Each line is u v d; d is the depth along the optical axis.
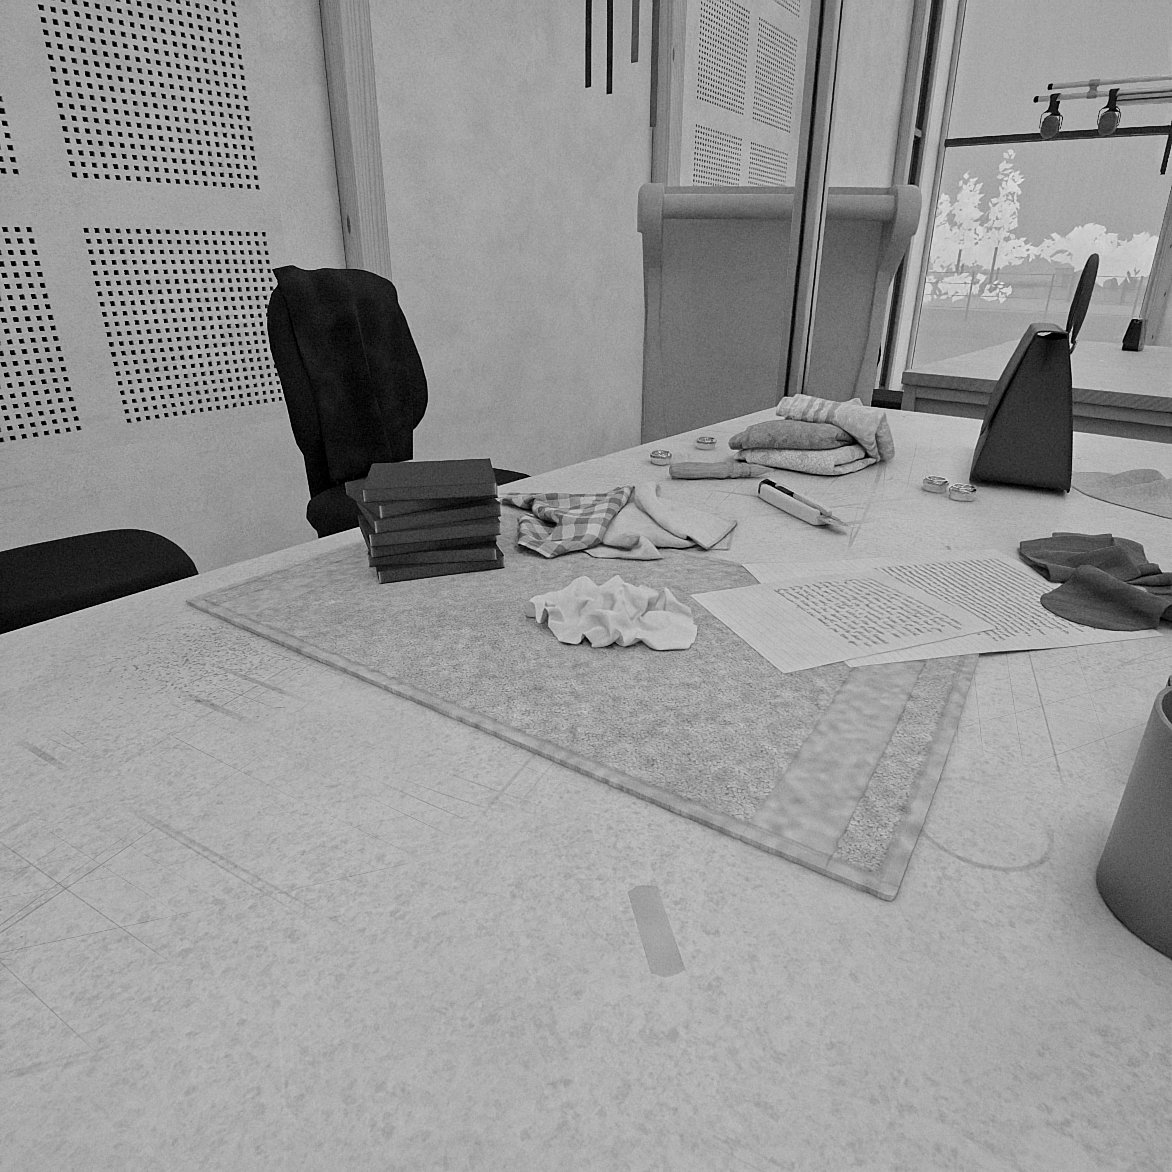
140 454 1.940
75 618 0.603
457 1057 0.262
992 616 0.605
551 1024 0.275
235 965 0.296
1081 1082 0.250
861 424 1.043
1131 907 0.308
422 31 2.251
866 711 0.471
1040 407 0.945
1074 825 0.375
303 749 0.437
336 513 1.357
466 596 0.639
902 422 1.458
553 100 2.752
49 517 1.804
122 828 0.370
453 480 0.664
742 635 0.570
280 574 0.685
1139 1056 0.258
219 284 1.985
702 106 3.499
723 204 2.062
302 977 0.292
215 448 2.098
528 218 2.814
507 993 0.287
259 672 0.522
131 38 1.662
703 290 2.280
